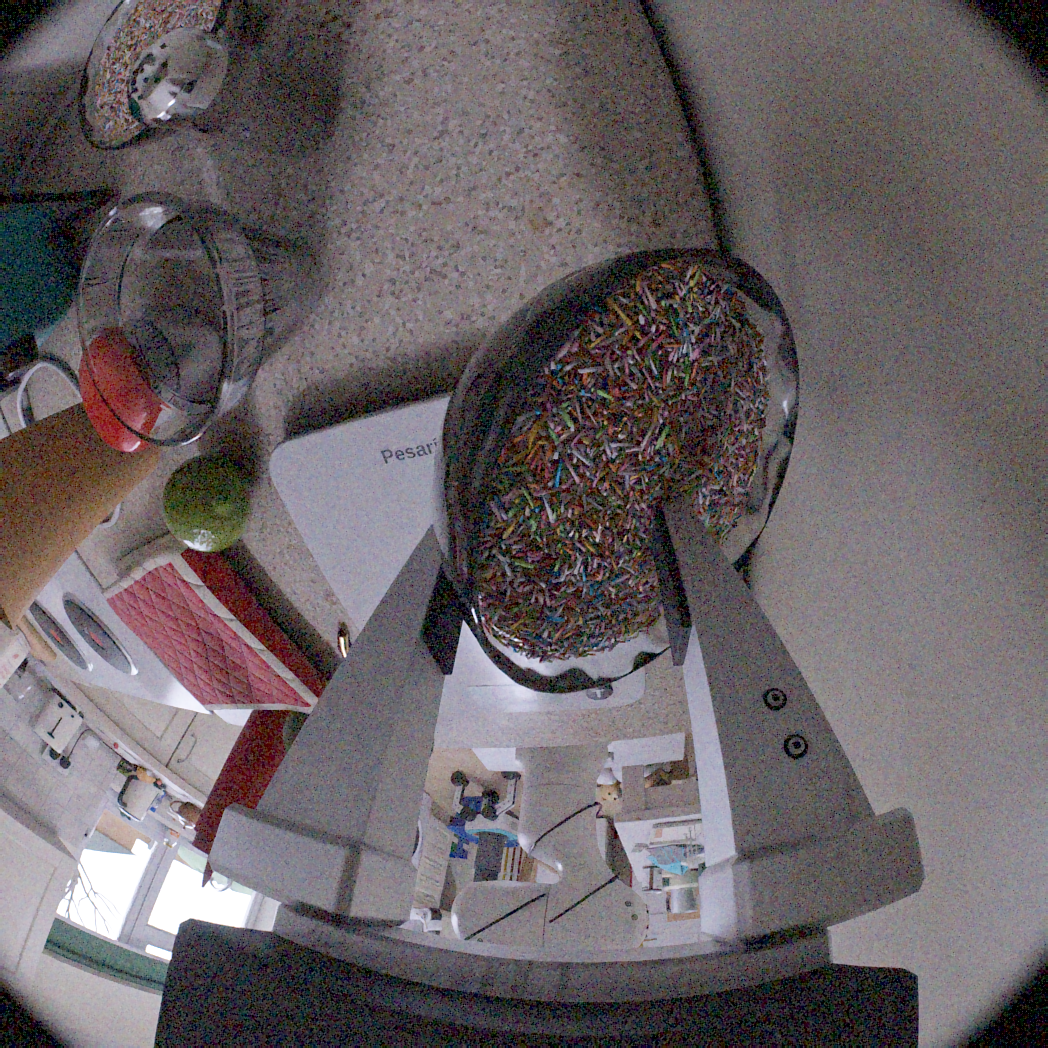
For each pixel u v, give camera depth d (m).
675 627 0.070
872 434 0.079
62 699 0.846
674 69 0.097
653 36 0.084
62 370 0.179
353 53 0.094
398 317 0.161
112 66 0.053
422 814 2.649
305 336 0.169
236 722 0.438
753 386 0.094
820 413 0.105
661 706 0.290
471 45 0.093
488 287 0.152
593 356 0.064
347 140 0.118
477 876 1.866
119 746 0.986
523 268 0.146
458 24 0.087
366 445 0.177
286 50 0.089
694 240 0.131
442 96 0.108
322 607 0.270
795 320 0.104
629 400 0.071
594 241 0.137
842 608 0.108
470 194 0.131
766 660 0.054
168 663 0.322
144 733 1.043
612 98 0.103
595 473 0.077
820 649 0.127
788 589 0.159
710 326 0.080
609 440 0.074
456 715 0.325
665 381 0.075
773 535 0.171
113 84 0.060
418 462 0.179
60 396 0.196
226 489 0.181
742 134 0.083
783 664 0.053
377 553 0.211
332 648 0.296
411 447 0.175
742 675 0.054
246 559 0.255
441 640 0.076
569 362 0.063
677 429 0.085
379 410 0.170
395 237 0.142
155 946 0.905
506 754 0.766
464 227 0.139
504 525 0.070
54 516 0.128
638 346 0.068
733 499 0.112
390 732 0.057
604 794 1.278
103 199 0.112
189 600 0.235
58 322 0.138
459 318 0.160
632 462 0.084
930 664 0.061
